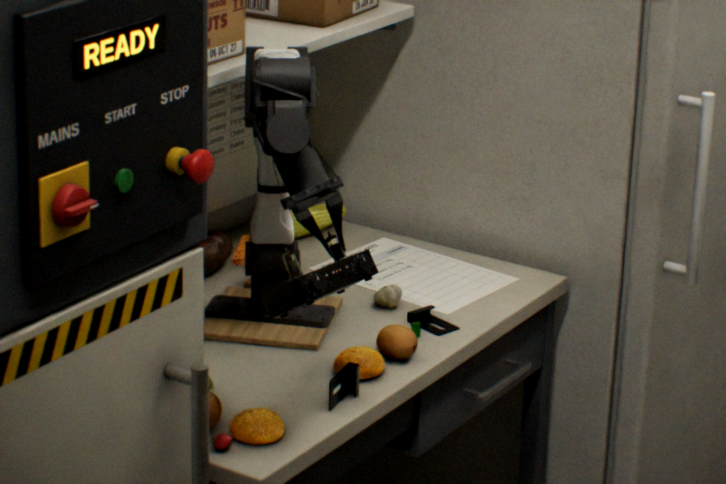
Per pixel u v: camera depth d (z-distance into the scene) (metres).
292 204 2.397
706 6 3.031
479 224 3.223
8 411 1.986
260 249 2.793
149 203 2.117
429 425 2.808
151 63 2.067
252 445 2.472
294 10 2.974
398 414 2.722
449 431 2.873
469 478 3.381
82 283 2.061
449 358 2.787
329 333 2.846
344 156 3.338
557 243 3.150
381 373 2.713
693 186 3.030
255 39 2.875
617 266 3.100
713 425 3.513
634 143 3.036
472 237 3.238
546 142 3.109
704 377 3.406
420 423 2.780
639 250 3.069
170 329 2.224
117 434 2.170
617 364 3.164
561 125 3.085
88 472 2.135
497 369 2.982
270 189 2.729
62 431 2.077
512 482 3.332
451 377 2.841
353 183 3.343
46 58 1.909
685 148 3.076
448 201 3.245
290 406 2.593
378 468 3.489
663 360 3.192
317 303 2.930
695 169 3.017
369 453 2.667
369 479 3.508
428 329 2.872
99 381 2.119
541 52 3.069
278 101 2.351
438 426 2.836
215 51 2.720
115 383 2.147
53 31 1.910
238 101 3.207
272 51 2.592
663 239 3.071
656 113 2.986
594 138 3.059
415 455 2.795
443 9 3.147
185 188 2.173
